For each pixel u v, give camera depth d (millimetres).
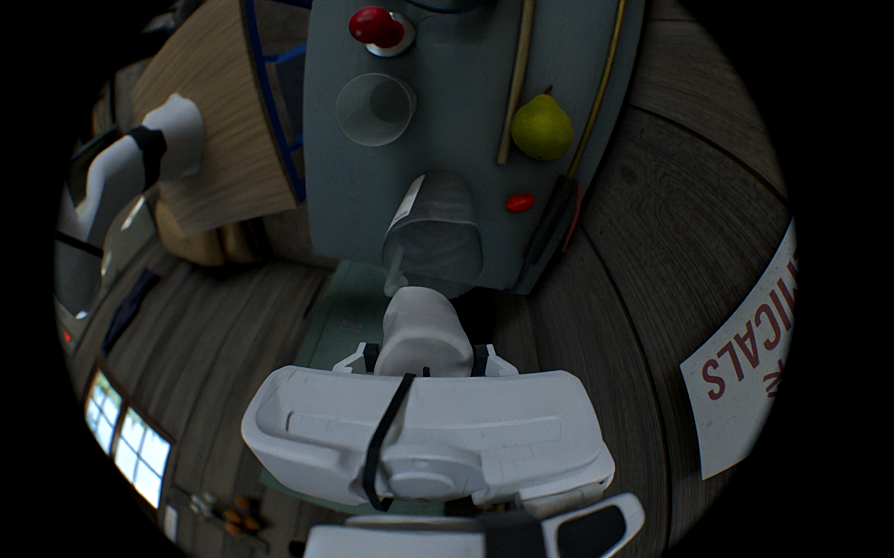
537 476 80
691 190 133
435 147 297
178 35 137
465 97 249
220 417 842
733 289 83
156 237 1547
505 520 51
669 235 165
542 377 140
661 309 167
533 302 459
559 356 330
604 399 211
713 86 66
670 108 138
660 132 161
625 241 235
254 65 235
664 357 149
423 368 180
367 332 829
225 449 738
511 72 219
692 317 126
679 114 127
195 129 271
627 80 183
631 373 185
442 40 203
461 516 443
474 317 859
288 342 1252
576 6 136
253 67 235
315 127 285
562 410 113
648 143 183
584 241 322
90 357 536
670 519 52
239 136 308
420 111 267
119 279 1095
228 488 600
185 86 222
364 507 436
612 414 190
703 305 116
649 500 86
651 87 157
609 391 208
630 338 201
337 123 282
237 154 330
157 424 629
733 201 83
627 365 194
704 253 120
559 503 70
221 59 207
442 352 173
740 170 69
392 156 310
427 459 84
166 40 434
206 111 267
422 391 135
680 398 115
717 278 104
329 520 656
